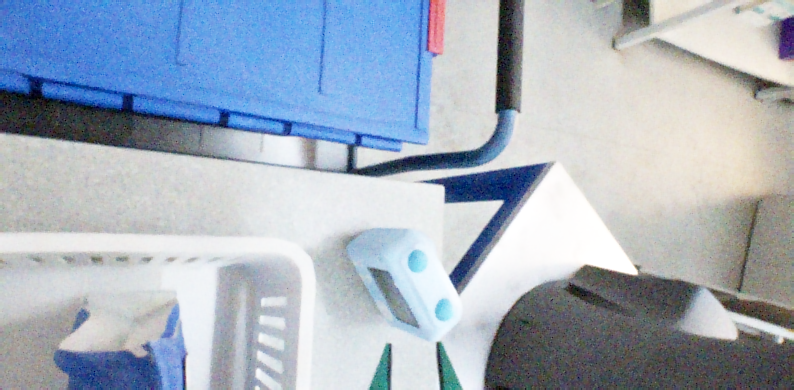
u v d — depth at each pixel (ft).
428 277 1.132
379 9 1.492
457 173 5.296
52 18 1.069
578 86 6.412
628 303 1.760
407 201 1.447
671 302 1.674
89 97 1.086
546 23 6.172
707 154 7.948
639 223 6.897
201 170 1.157
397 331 1.401
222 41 1.245
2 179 0.975
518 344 1.710
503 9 1.690
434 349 1.462
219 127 2.152
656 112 7.285
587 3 6.616
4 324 0.961
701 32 6.837
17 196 0.983
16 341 0.967
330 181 1.323
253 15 1.291
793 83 8.065
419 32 1.563
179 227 1.125
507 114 1.647
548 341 1.656
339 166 2.468
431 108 5.171
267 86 1.297
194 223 1.142
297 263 1.013
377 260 1.137
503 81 1.656
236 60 1.260
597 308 1.723
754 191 8.641
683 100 7.685
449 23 5.369
